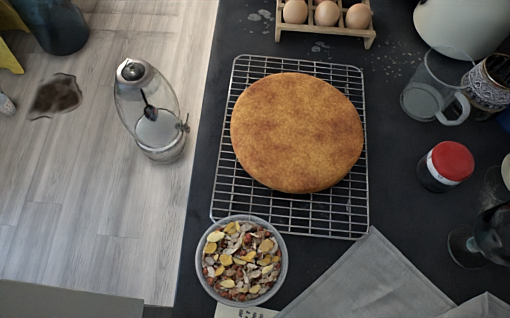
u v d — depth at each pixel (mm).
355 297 441
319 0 600
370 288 447
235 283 343
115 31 1822
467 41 559
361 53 612
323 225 483
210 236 356
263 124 487
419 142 539
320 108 501
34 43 1789
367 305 438
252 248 355
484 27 528
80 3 1914
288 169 461
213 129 543
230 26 634
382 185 508
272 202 496
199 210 490
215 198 497
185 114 1611
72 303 282
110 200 1435
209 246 356
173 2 1917
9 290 201
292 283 450
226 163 520
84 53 1760
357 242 471
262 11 651
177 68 1721
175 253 1350
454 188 507
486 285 449
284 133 482
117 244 1360
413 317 432
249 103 500
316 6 607
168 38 1803
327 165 466
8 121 1587
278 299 442
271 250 354
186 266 457
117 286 1294
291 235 477
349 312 434
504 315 431
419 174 506
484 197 502
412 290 446
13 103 1629
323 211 473
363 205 495
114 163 1504
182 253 465
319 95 510
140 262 1333
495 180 513
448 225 484
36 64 1729
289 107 499
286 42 619
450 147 466
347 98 518
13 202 1423
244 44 616
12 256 1330
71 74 1703
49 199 1432
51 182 1463
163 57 1750
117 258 1337
